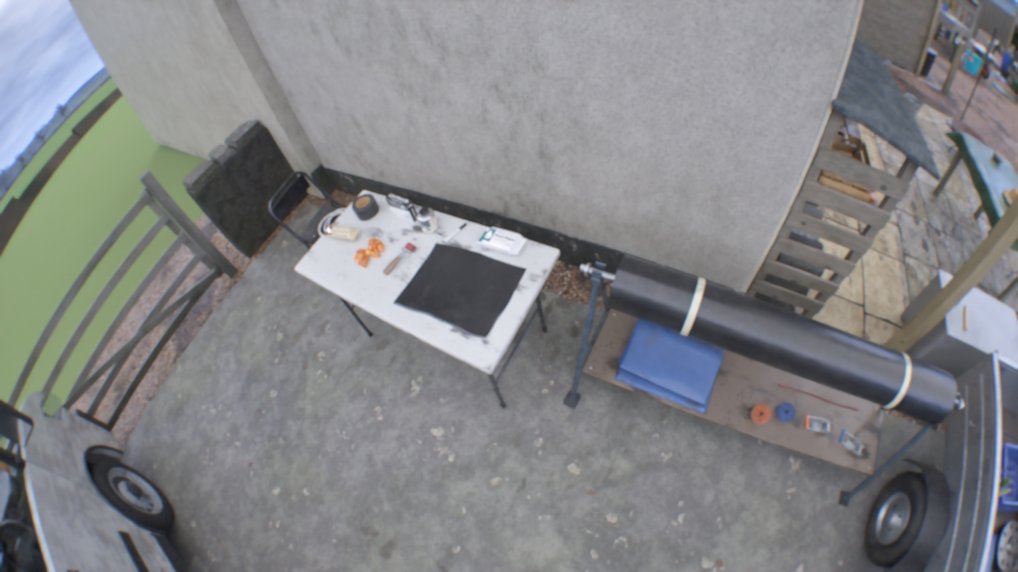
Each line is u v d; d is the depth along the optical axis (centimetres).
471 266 169.9
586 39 131.2
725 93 118.4
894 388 89.1
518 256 169.0
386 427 207.4
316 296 273.9
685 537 147.3
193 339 271.0
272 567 161.0
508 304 155.5
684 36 110.8
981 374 84.3
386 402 216.6
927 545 70.7
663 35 114.6
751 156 130.9
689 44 112.1
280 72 242.2
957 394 78.9
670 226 183.5
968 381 93.0
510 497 175.5
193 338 271.7
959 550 52.8
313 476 194.0
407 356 232.7
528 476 180.5
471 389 213.8
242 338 262.5
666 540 148.6
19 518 69.4
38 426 111.0
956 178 227.6
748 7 90.5
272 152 302.2
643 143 155.6
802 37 86.7
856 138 129.9
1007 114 274.0
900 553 81.6
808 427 141.1
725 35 102.3
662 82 129.3
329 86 229.8
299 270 188.1
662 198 173.0
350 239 190.0
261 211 311.7
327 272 183.3
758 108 114.9
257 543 170.0
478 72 169.1
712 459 166.6
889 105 99.7
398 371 227.6
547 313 234.5
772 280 184.5
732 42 102.8
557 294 241.1
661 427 182.5
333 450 202.5
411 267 175.6
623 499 165.2
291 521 178.1
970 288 96.3
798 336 107.7
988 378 78.5
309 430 211.8
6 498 65.4
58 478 98.8
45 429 116.0
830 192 119.5
